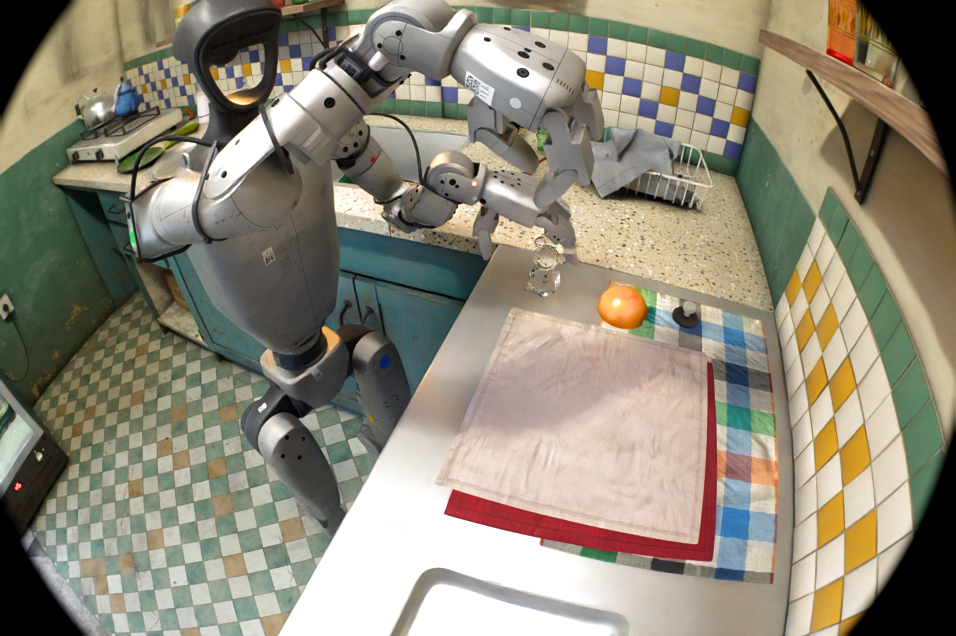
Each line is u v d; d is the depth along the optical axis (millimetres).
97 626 768
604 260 736
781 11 618
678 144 978
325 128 298
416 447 485
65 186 1374
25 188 1174
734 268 729
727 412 503
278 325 577
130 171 1133
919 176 245
